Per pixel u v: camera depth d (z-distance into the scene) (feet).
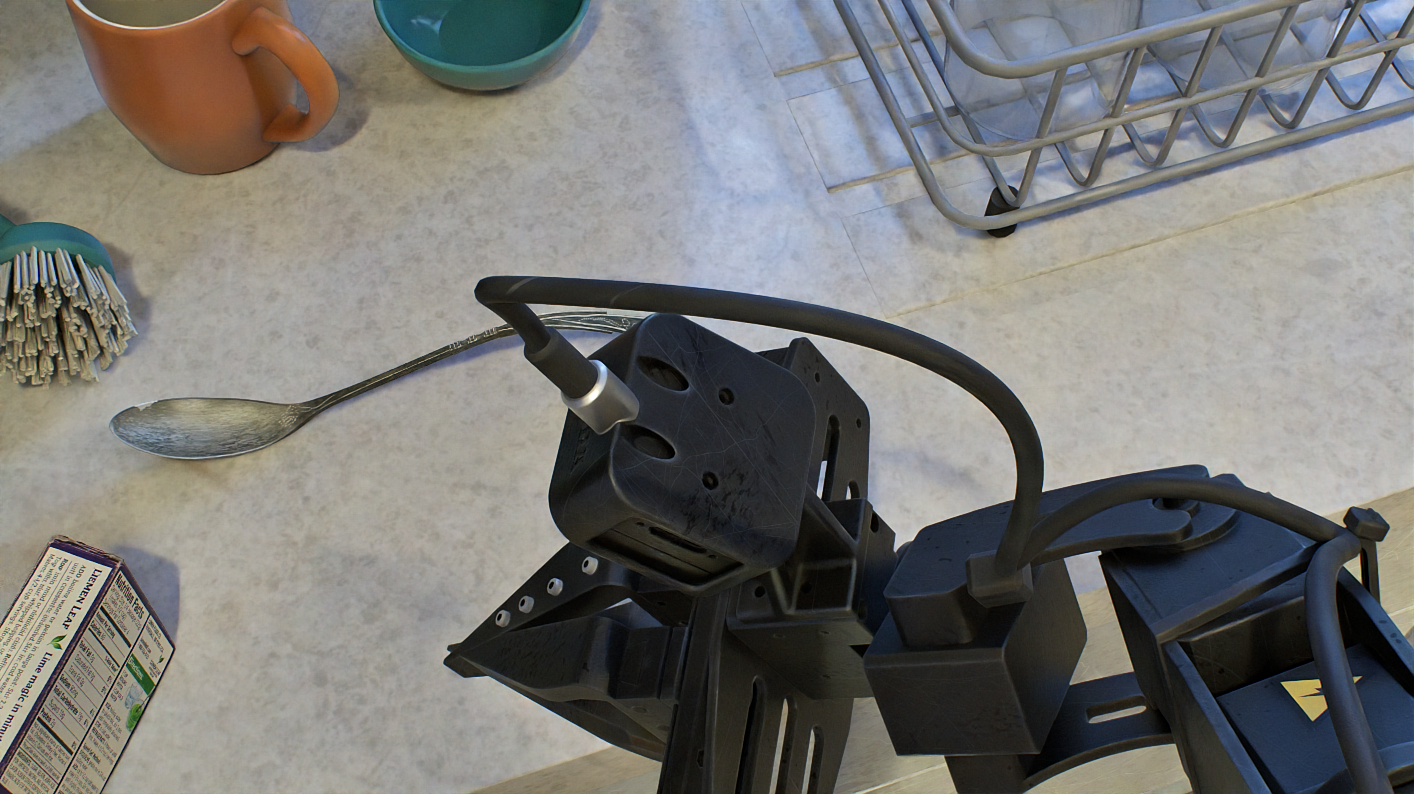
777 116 2.535
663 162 2.496
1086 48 2.060
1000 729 1.311
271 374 2.332
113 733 2.035
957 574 1.306
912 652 1.318
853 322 0.992
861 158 2.497
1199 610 1.171
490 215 2.454
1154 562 1.263
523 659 1.564
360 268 2.413
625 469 1.181
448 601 2.173
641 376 1.214
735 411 1.250
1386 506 2.268
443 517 2.228
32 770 1.879
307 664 2.134
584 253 2.422
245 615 2.165
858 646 1.398
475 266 2.413
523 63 2.433
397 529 2.221
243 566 2.197
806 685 1.471
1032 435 1.043
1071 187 2.470
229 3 2.233
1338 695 0.884
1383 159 2.491
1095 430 2.282
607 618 1.504
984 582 1.251
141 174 2.493
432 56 2.545
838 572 1.348
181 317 2.376
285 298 2.390
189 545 2.212
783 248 2.424
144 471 2.263
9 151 2.515
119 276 2.409
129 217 2.457
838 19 2.622
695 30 2.614
